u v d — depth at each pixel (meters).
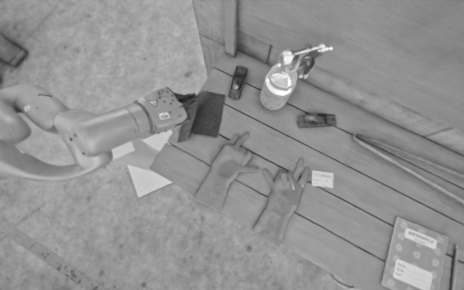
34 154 1.549
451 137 0.679
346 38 0.532
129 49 1.744
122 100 1.641
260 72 0.795
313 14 0.519
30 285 1.356
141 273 1.367
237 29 0.725
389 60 0.527
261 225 0.667
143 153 1.142
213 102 0.765
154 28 1.788
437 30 0.420
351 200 0.689
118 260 1.385
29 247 1.406
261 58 0.797
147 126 0.465
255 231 0.663
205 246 1.401
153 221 1.439
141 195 1.466
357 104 0.760
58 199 1.476
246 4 0.591
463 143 0.676
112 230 1.427
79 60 1.723
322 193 0.694
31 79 1.687
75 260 1.387
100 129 0.391
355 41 0.527
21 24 1.806
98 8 1.838
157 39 1.764
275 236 0.660
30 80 1.685
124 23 1.801
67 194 1.483
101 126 0.393
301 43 0.616
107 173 1.514
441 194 0.691
